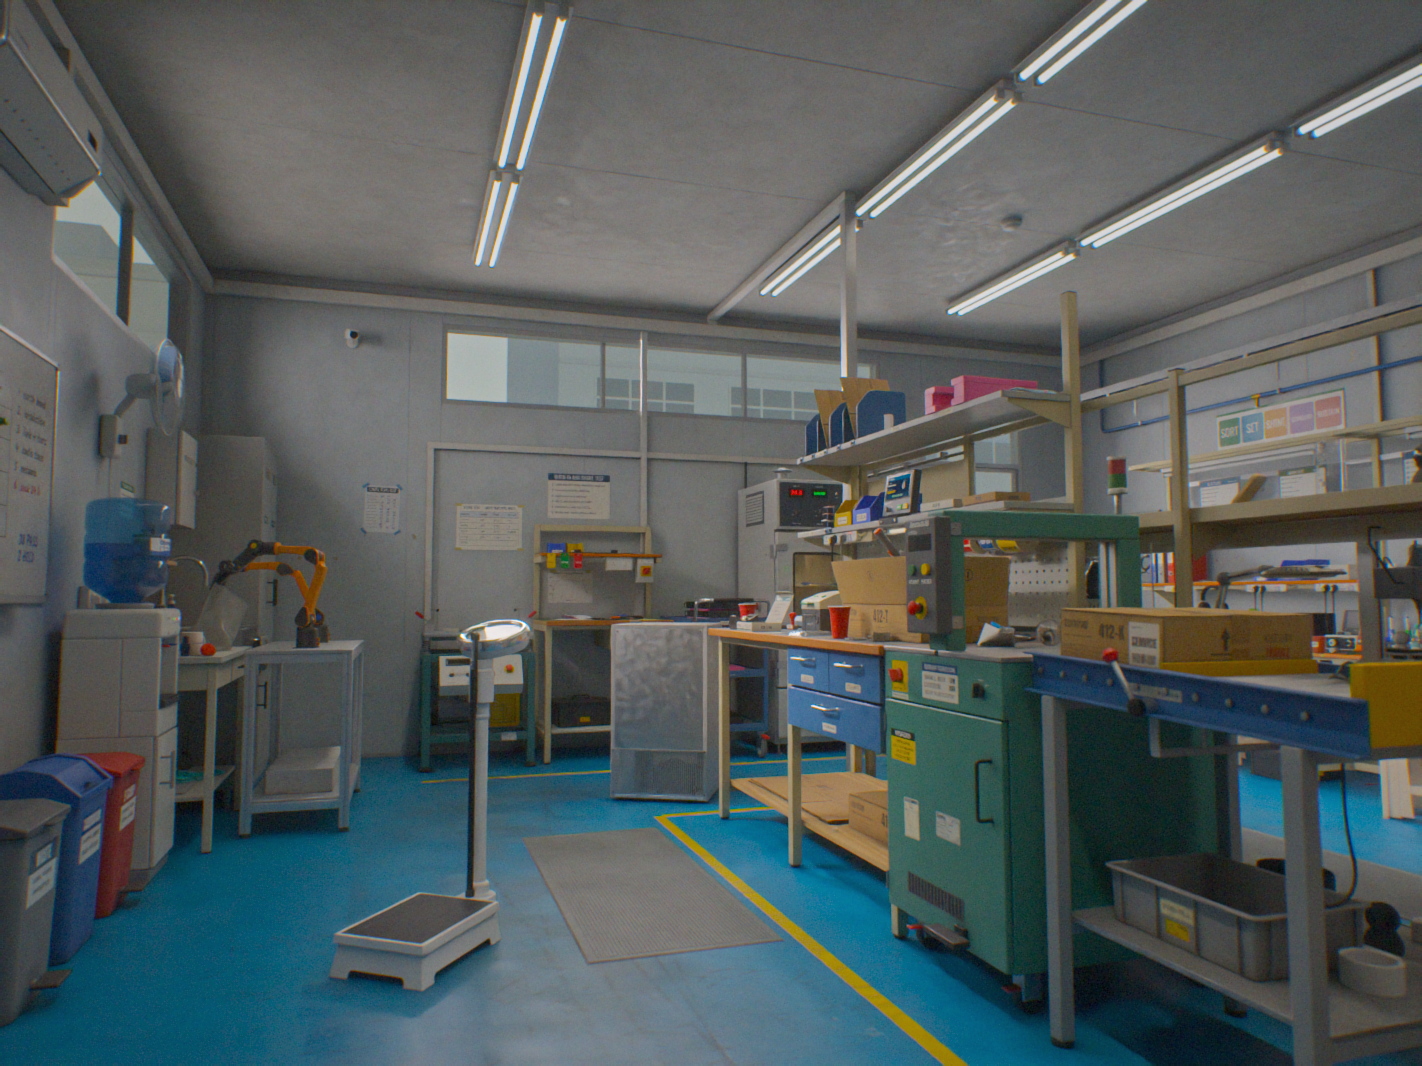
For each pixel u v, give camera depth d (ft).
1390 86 11.757
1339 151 14.021
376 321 19.866
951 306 21.019
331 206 15.960
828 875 11.055
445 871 11.230
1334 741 4.985
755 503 20.718
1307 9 10.628
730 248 17.901
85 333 11.808
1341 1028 5.101
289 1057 6.694
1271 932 5.710
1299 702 5.182
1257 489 8.617
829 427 13.750
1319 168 14.577
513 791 15.850
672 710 15.033
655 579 21.338
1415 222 16.686
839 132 13.433
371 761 18.758
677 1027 7.155
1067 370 10.042
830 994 7.746
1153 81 12.111
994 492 9.896
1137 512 23.031
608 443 21.217
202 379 18.778
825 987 7.885
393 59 11.599
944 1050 6.785
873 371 23.537
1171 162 14.371
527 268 18.980
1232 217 16.458
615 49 11.392
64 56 10.428
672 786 15.019
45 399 10.398
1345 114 12.661
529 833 13.032
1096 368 24.576
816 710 10.630
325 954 8.624
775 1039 6.959
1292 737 5.218
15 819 7.377
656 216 16.392
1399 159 14.279
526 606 20.419
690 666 15.028
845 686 9.959
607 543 21.056
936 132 13.436
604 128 13.312
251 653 12.913
